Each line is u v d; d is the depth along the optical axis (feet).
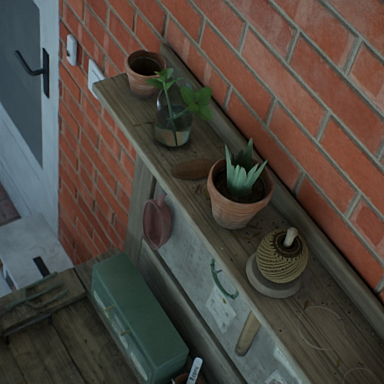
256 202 3.767
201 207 4.093
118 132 5.895
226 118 4.328
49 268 7.550
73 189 7.443
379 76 3.170
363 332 3.759
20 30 7.150
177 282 5.605
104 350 5.860
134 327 5.431
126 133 4.376
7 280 8.390
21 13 6.945
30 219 7.876
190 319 5.564
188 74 4.506
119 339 5.781
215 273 4.813
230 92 4.264
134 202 5.684
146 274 6.031
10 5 7.137
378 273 3.668
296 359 3.614
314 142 3.745
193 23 4.319
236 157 3.941
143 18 4.841
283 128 3.919
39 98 7.408
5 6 7.280
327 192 3.789
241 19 3.898
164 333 5.436
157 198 5.197
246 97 4.119
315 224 3.949
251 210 3.786
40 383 5.623
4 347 5.756
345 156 3.559
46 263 7.580
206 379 5.727
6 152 9.424
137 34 4.988
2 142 9.414
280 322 3.726
